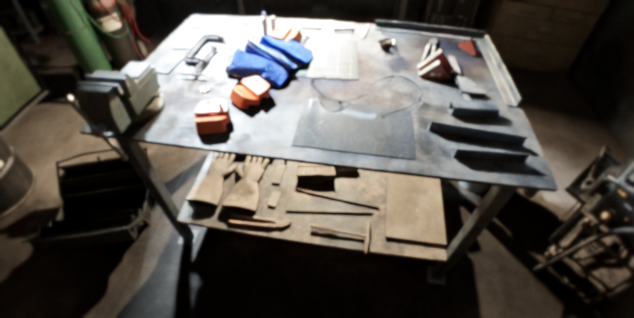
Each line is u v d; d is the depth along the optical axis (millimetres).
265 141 907
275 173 1622
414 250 1330
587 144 2114
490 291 1413
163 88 1098
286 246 1598
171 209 1383
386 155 865
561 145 2107
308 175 1575
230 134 927
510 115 993
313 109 1004
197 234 1633
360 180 1602
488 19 2683
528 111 2376
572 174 1915
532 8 2356
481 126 954
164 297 1398
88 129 947
